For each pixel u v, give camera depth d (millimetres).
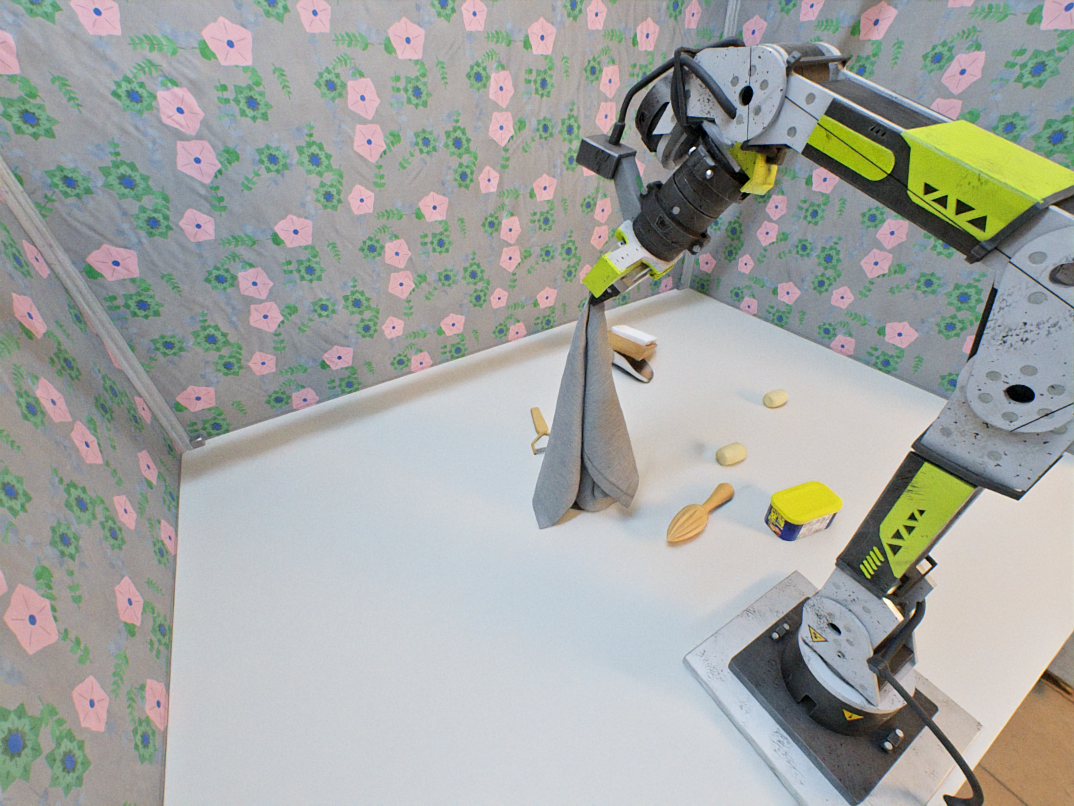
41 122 566
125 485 595
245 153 683
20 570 375
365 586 610
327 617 577
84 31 548
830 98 272
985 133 262
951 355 855
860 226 913
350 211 797
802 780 422
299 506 727
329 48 672
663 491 725
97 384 625
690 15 939
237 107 653
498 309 1063
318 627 567
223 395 843
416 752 460
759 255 1123
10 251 541
